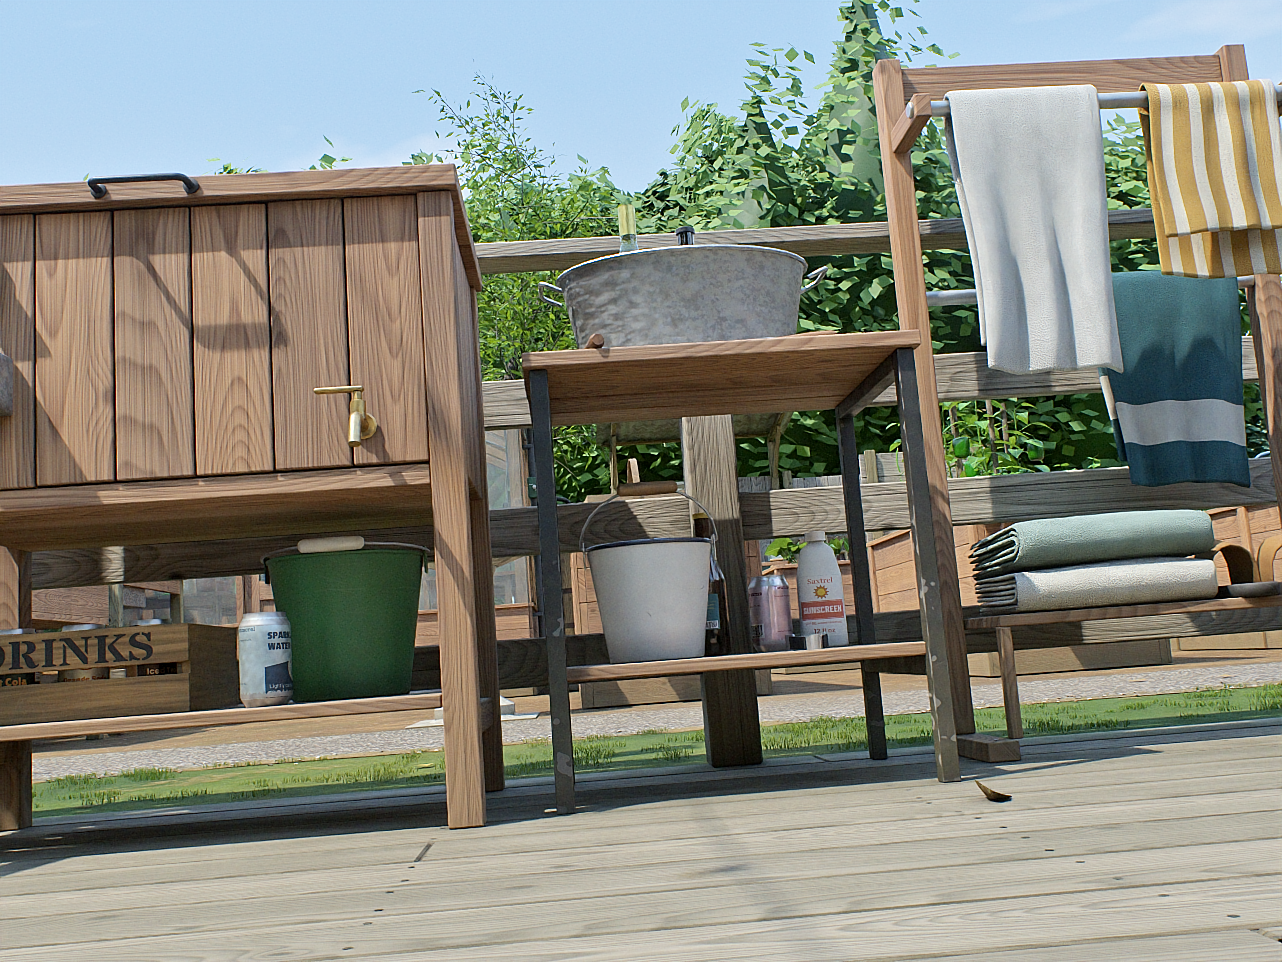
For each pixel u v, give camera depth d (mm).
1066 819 1227
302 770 2736
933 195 37201
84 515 1617
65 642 1620
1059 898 874
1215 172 1981
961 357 2195
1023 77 2171
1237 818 1157
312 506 1692
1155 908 822
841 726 2850
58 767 3558
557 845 1307
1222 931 751
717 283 1801
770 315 1835
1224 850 1005
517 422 2134
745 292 1813
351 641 1668
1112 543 1864
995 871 989
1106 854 1026
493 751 1931
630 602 1725
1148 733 2069
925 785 1591
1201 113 1992
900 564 6272
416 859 1289
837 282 37625
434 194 1621
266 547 2078
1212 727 2091
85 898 1194
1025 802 1366
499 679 2066
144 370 1573
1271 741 1805
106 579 2056
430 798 1892
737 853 1171
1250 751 1694
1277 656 5005
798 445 36043
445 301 1600
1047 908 846
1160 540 1872
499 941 871
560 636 1597
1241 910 799
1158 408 2079
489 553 1978
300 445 1569
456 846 1356
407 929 935
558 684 1588
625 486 1759
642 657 1722
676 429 10638
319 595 1665
